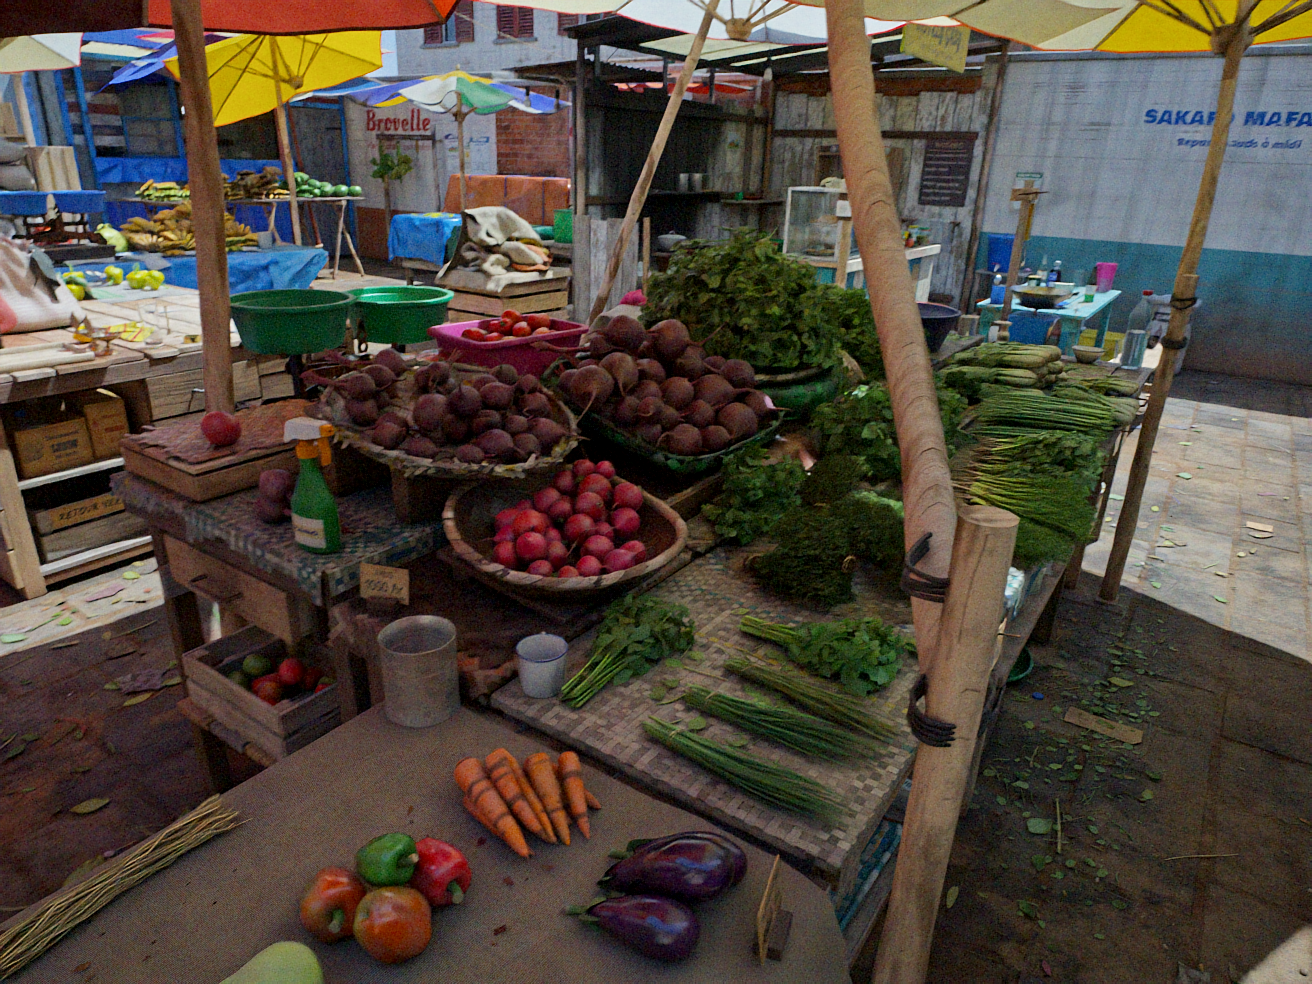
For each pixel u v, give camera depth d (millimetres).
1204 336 6750
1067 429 2320
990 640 762
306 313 1988
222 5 2314
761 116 8112
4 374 2631
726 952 825
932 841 847
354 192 10099
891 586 1514
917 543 847
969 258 7516
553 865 917
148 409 3013
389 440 1431
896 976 922
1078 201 6981
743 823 972
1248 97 6167
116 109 9400
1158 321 6540
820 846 934
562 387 1816
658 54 6496
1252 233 6386
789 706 1171
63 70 8903
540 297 5332
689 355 1950
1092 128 6776
